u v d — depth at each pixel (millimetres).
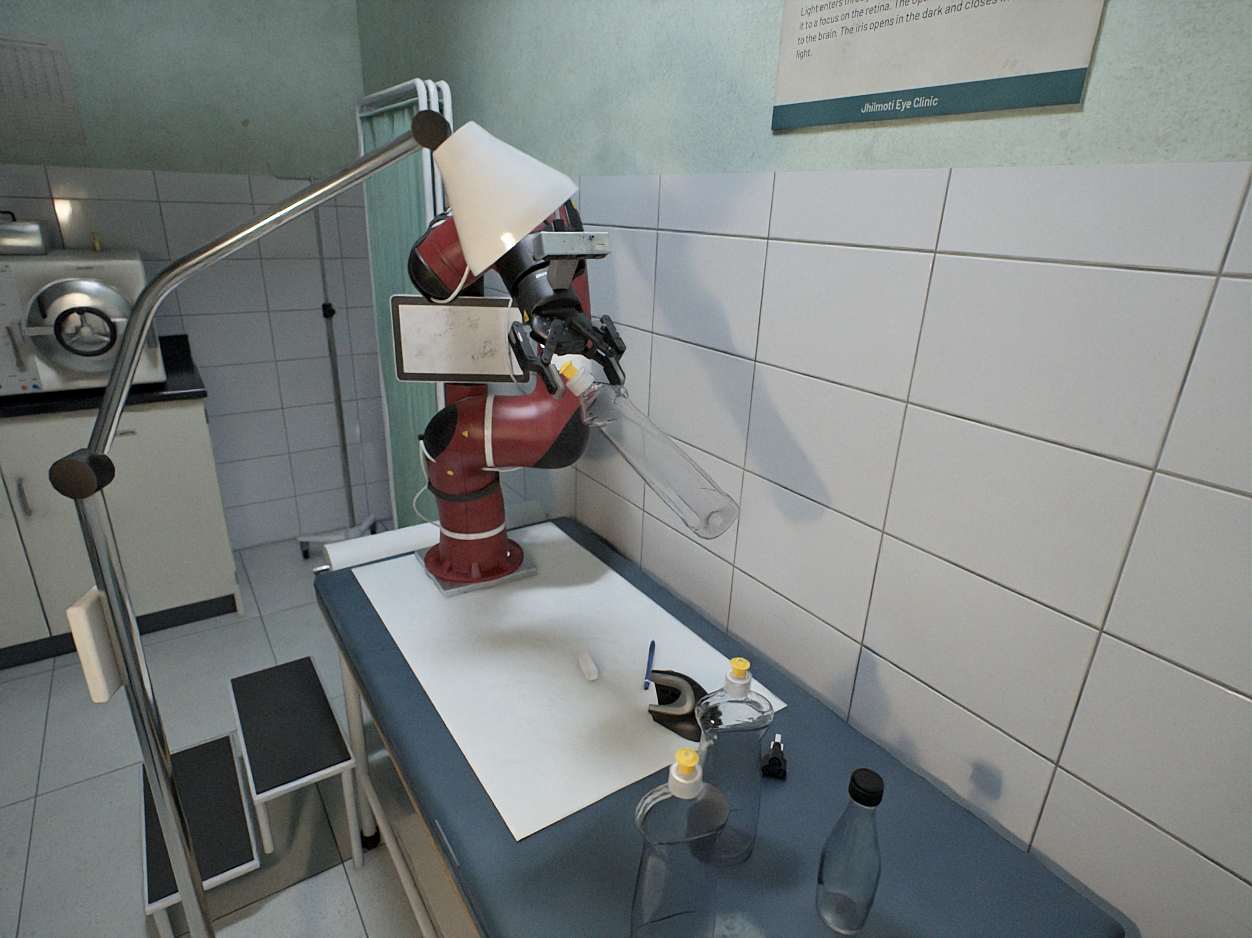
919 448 963
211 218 2566
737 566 1331
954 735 996
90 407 2037
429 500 1977
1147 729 785
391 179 1786
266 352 2810
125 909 1486
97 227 2394
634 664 1203
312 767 1456
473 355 1316
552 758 994
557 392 807
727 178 1177
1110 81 710
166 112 2400
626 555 1666
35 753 1885
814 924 779
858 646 1116
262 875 1571
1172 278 695
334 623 1342
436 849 933
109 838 1647
